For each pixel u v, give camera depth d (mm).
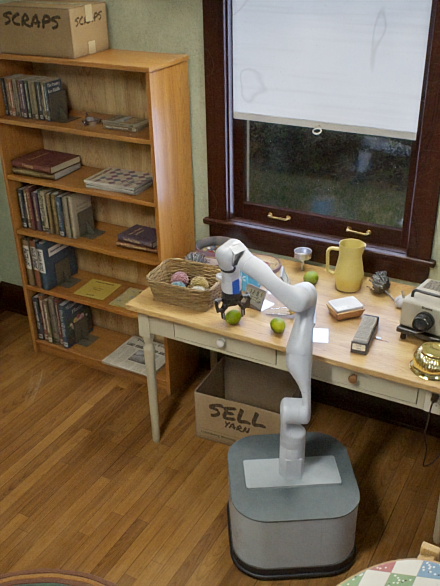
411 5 2552
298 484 2591
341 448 2774
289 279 3066
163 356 3729
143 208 3507
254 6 2832
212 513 2886
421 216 2846
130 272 3740
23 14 2991
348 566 2618
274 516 2469
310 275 2988
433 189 2774
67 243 3464
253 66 2946
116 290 3686
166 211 3157
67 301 3761
